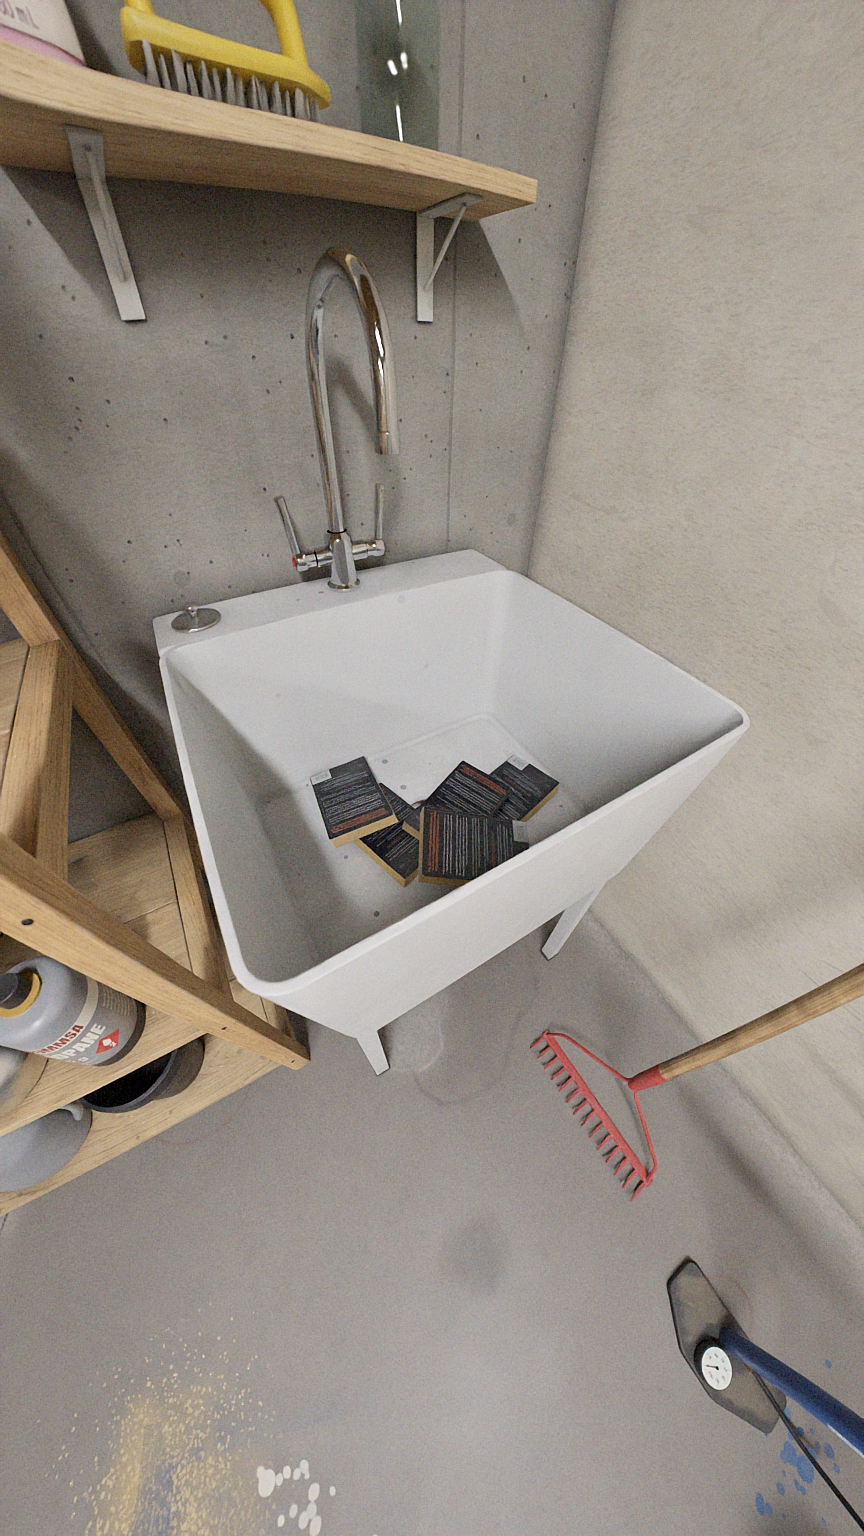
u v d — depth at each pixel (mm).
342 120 342
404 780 786
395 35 318
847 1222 718
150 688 639
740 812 674
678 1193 770
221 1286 661
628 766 630
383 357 327
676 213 413
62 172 286
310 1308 650
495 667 833
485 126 389
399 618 664
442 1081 909
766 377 422
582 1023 995
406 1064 930
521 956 1105
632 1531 482
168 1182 760
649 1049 956
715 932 813
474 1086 903
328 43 305
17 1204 633
